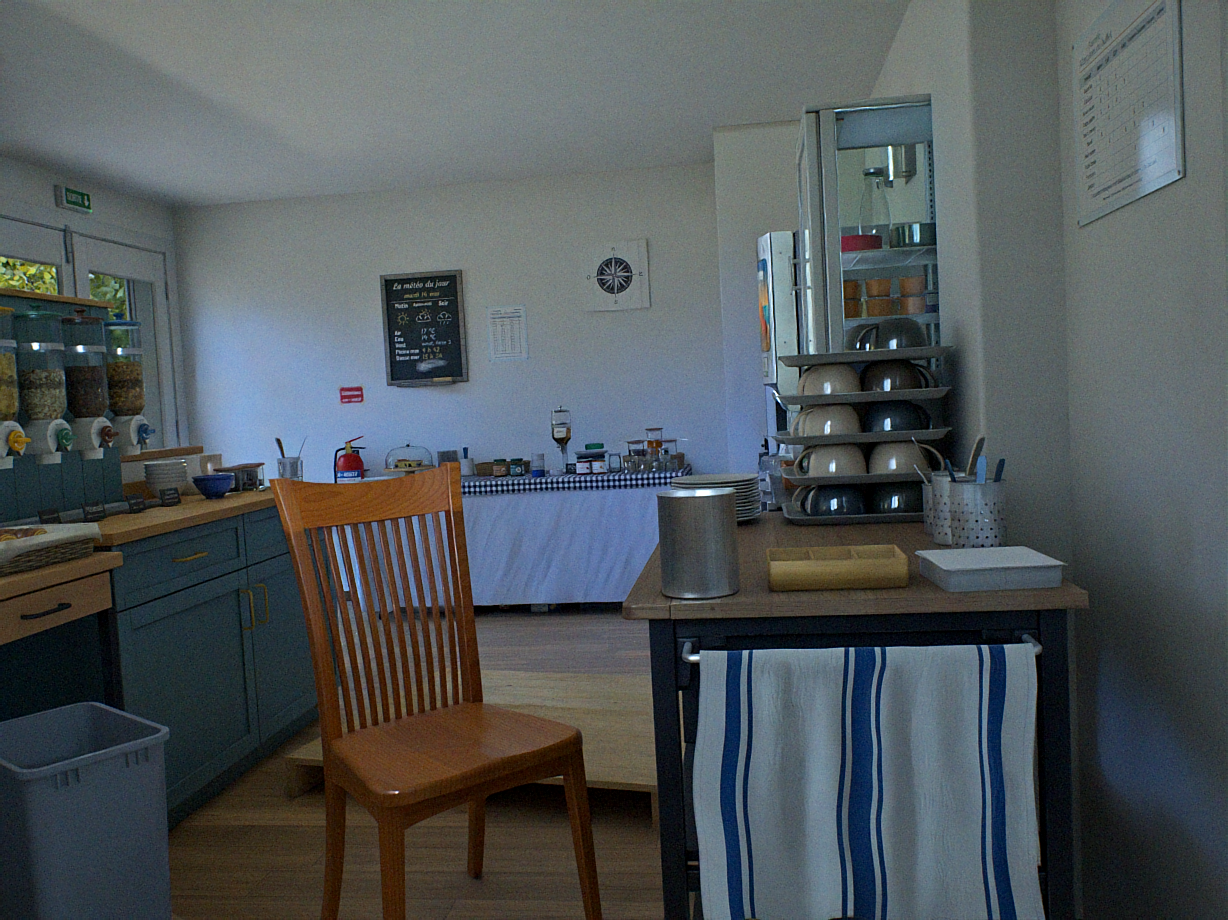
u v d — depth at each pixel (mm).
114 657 2491
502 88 4218
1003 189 1971
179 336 6232
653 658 1481
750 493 2236
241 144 4860
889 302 2470
